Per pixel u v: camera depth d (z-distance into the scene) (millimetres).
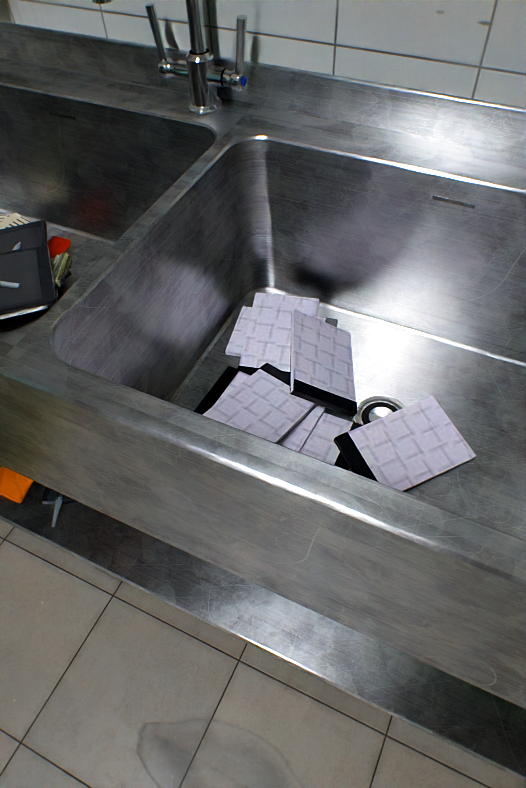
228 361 943
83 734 1155
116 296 689
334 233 902
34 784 1104
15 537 1428
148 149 946
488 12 680
